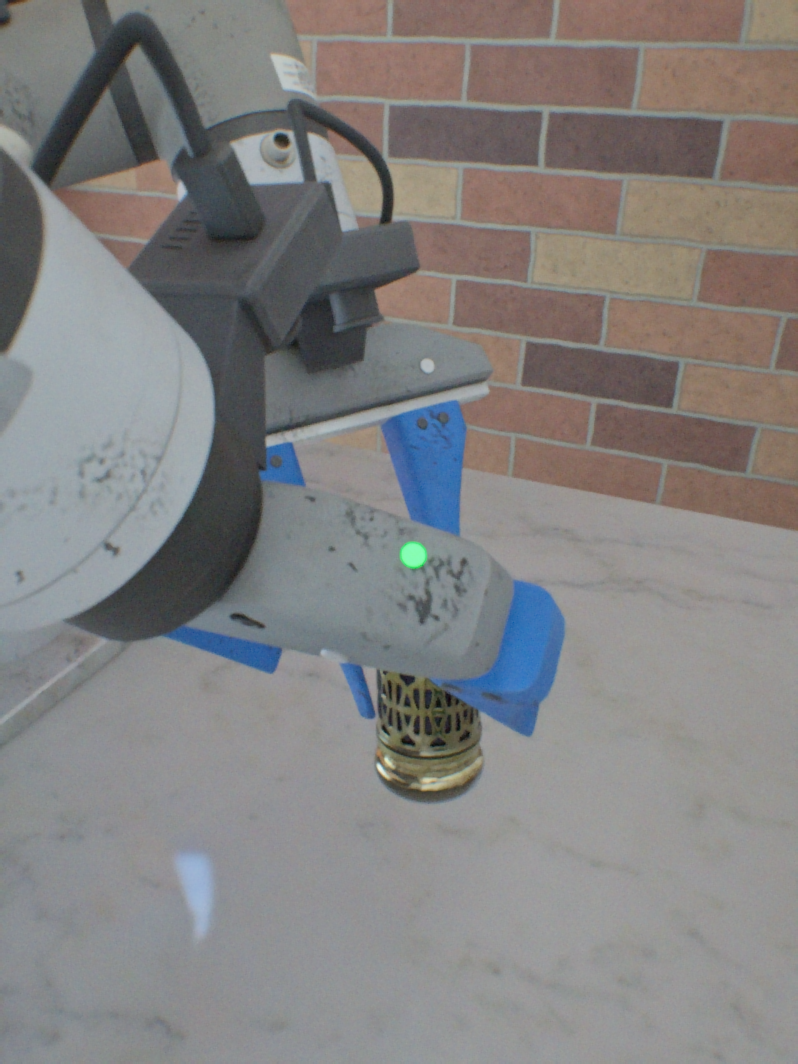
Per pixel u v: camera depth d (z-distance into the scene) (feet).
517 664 0.586
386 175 1.002
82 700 1.721
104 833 1.423
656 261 3.820
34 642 1.757
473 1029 1.149
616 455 4.244
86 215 4.867
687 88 3.513
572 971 1.229
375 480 2.715
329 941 1.259
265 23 1.054
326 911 1.304
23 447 0.367
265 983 1.197
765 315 3.739
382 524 0.552
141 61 1.030
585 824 1.475
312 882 1.350
